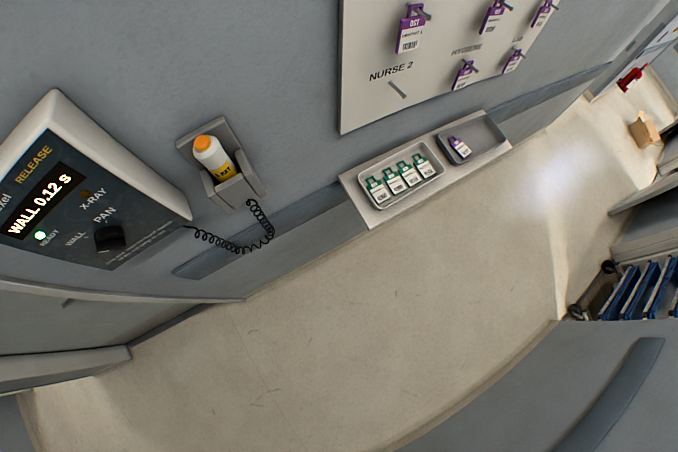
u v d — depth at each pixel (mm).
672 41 1704
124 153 222
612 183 1756
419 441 1135
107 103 175
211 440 1221
